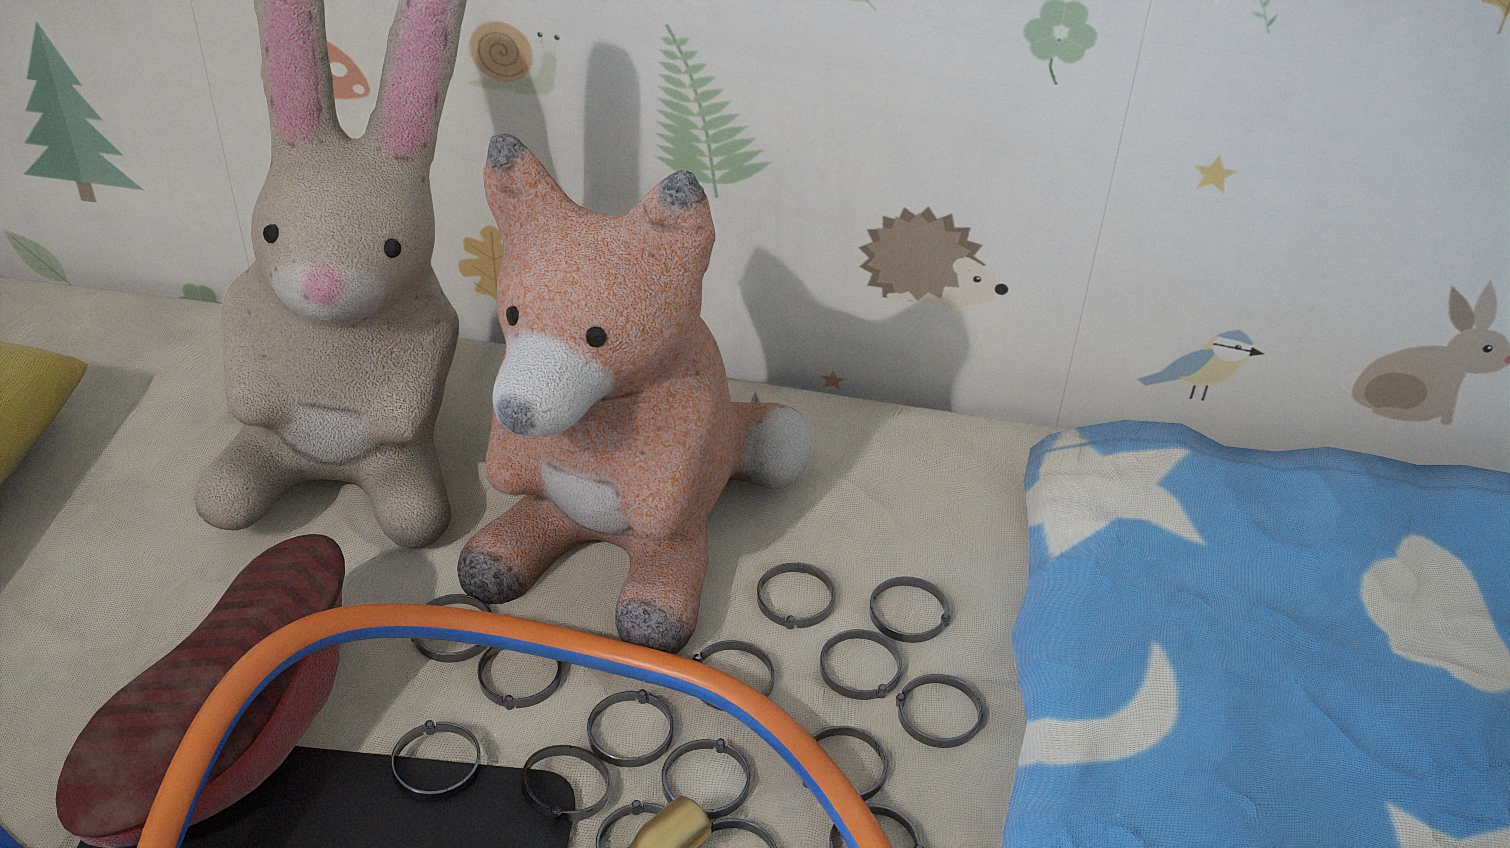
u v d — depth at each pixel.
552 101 0.825
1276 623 0.673
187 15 0.831
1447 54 0.714
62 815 0.583
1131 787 0.608
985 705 0.697
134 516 0.768
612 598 0.739
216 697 0.597
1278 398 0.866
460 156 0.861
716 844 0.634
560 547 0.748
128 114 0.884
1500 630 0.683
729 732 0.679
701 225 0.624
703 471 0.714
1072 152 0.787
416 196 0.703
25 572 0.735
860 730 0.676
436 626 0.673
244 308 0.716
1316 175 0.769
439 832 0.627
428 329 0.730
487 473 0.717
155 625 0.713
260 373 0.715
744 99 0.803
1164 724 0.631
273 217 0.678
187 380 0.852
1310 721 0.635
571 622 0.726
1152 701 0.641
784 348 0.910
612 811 0.644
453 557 0.756
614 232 0.642
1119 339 0.860
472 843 0.624
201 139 0.887
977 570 0.763
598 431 0.678
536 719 0.680
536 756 0.652
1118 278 0.833
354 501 0.784
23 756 0.651
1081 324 0.858
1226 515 0.727
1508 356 0.818
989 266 0.844
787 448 0.762
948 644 0.725
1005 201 0.814
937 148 0.801
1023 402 0.903
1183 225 0.803
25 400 0.760
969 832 0.643
